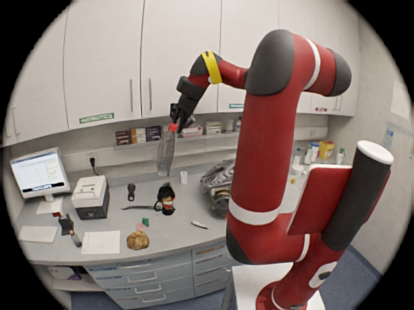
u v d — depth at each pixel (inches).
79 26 18.40
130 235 30.49
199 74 22.91
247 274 24.80
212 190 36.66
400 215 37.64
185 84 24.16
